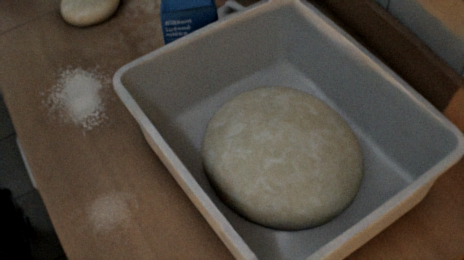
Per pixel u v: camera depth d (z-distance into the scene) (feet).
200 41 2.968
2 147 6.788
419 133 2.659
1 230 4.386
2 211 4.775
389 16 3.266
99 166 3.029
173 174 2.864
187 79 3.076
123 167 3.019
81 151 3.100
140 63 2.822
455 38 2.907
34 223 6.071
